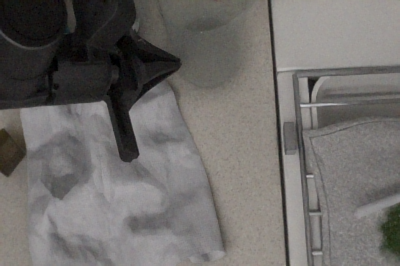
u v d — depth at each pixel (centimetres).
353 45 69.7
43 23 36.0
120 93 45.6
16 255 62.8
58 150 65.5
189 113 67.8
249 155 65.4
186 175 64.7
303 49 69.9
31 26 35.4
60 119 67.0
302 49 69.9
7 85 38.4
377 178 62.0
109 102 46.3
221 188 64.2
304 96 67.6
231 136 66.4
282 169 66.4
